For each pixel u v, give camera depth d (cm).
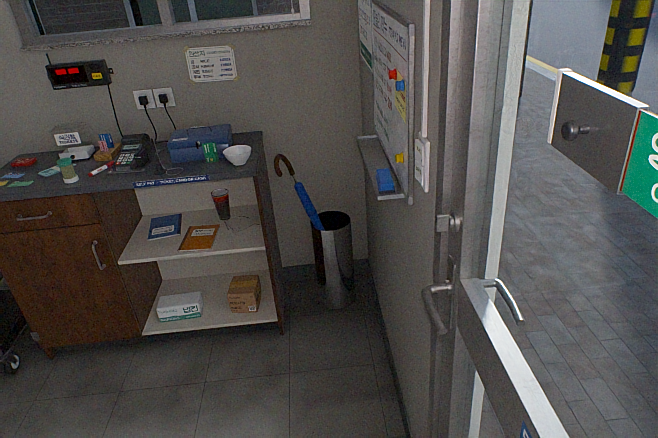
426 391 145.6
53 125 236.4
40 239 212.2
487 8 75.5
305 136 248.0
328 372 227.0
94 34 222.5
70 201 204.2
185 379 230.3
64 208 205.6
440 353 125.0
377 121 181.7
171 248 229.7
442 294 115.4
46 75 224.8
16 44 217.4
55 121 235.5
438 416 137.3
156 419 211.6
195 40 221.7
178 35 218.4
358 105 241.9
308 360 234.6
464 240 96.8
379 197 140.9
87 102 232.1
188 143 210.8
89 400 223.8
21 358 251.6
